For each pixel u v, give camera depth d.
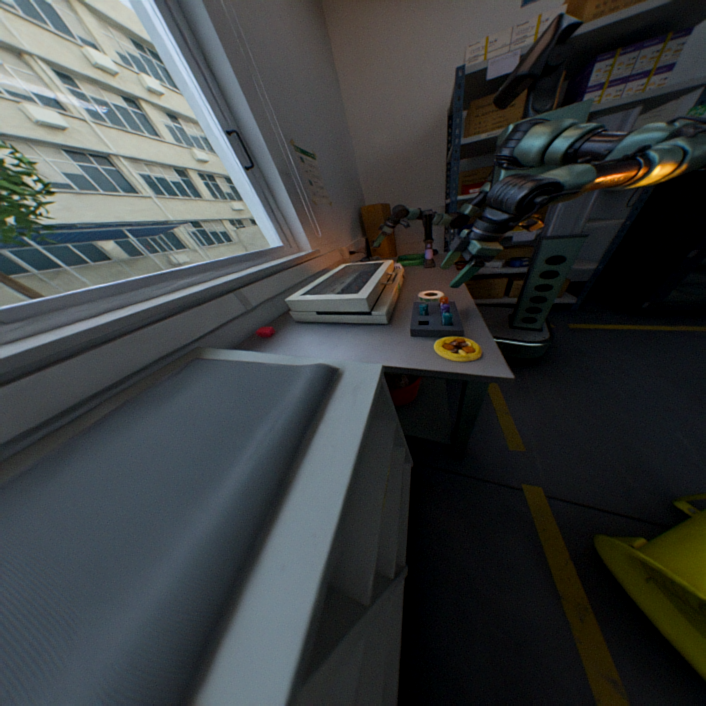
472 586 0.464
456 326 0.404
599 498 0.566
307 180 0.871
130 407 0.276
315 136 0.952
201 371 0.331
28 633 0.115
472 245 0.389
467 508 0.585
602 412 0.778
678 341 1.052
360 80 1.213
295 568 0.126
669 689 0.344
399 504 0.439
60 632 0.114
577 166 0.290
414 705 0.360
